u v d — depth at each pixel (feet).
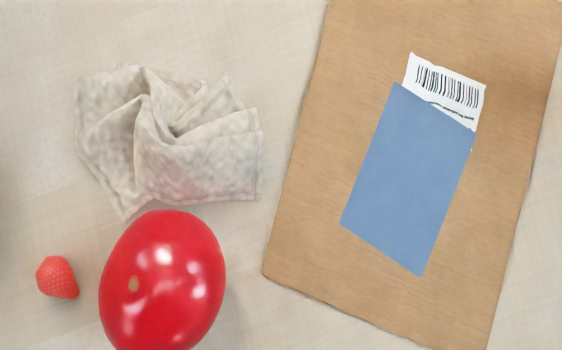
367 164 1.302
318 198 1.301
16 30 1.340
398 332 1.288
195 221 1.179
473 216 1.295
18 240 1.322
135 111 1.235
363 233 1.296
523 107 1.301
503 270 1.289
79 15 1.339
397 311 1.290
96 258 1.318
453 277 1.291
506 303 1.300
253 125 1.242
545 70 1.304
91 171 1.325
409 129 1.303
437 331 1.287
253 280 1.311
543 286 1.300
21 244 1.322
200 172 1.205
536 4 1.309
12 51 1.338
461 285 1.290
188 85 1.317
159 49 1.333
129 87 1.265
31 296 1.317
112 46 1.335
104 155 1.285
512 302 1.300
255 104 1.325
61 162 1.327
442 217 1.295
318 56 1.313
